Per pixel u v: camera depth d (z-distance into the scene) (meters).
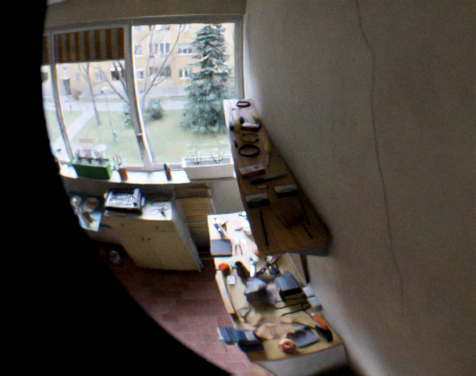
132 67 1.405
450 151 0.265
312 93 0.592
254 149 0.966
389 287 0.367
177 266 1.266
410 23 0.313
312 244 0.538
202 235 1.776
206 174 1.762
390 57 0.347
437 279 0.270
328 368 0.714
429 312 0.277
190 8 1.606
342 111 0.468
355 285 0.491
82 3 0.902
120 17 1.213
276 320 0.768
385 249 0.373
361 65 0.407
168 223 1.276
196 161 1.802
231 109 1.262
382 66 0.362
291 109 0.753
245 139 1.037
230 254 1.154
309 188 0.675
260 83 1.238
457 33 0.255
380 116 0.370
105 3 1.087
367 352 0.502
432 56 0.285
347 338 0.648
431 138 0.289
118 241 1.057
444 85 0.272
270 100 1.029
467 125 0.247
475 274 0.221
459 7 0.251
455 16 0.256
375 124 0.381
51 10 0.598
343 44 0.455
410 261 0.319
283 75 0.814
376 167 0.384
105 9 1.096
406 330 0.323
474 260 0.226
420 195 0.304
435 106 0.283
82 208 0.684
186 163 1.720
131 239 0.990
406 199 0.326
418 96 0.305
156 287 0.912
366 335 0.482
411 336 0.309
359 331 0.522
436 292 0.269
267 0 1.051
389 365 0.385
